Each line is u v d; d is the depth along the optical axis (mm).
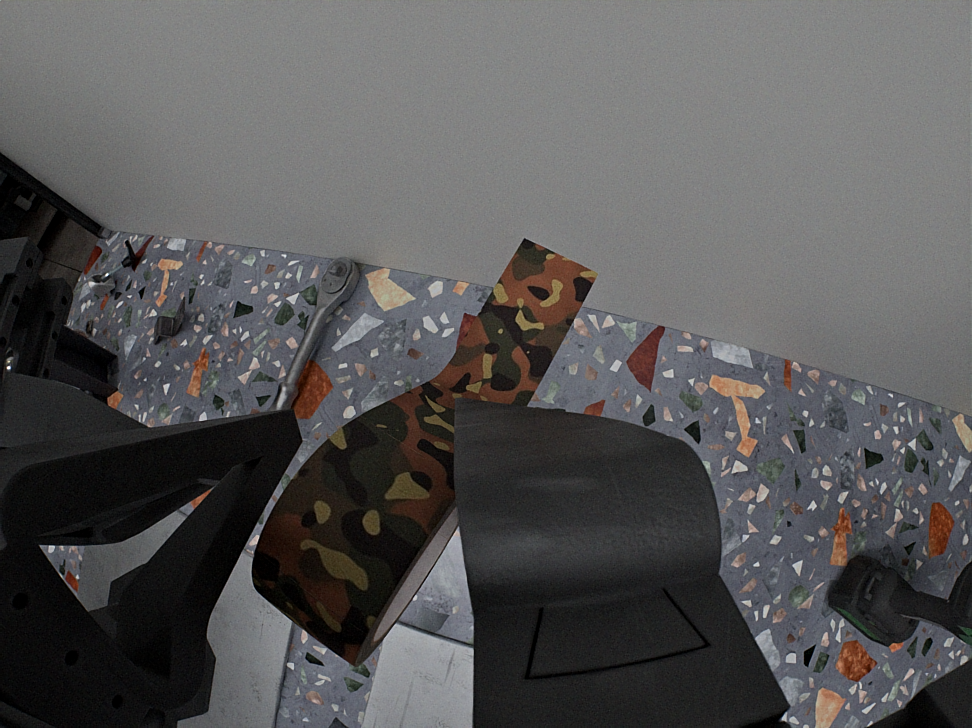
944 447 343
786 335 355
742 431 386
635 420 401
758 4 110
